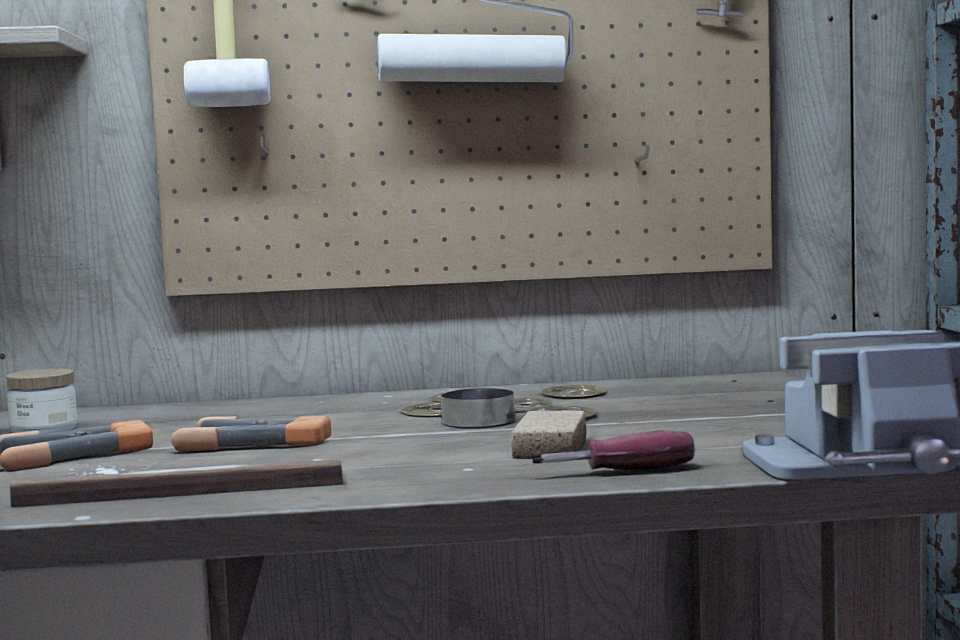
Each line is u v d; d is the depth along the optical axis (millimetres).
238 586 1324
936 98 1797
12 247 1751
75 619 1194
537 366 1827
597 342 1830
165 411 1712
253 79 1656
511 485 1230
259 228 1749
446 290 1805
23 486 1220
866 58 1819
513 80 1702
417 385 1815
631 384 1782
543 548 1855
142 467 1376
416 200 1763
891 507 1218
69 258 1759
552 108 1765
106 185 1753
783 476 1206
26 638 1192
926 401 1105
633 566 1868
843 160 1832
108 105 1742
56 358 1771
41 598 1189
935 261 1821
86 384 1778
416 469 1313
